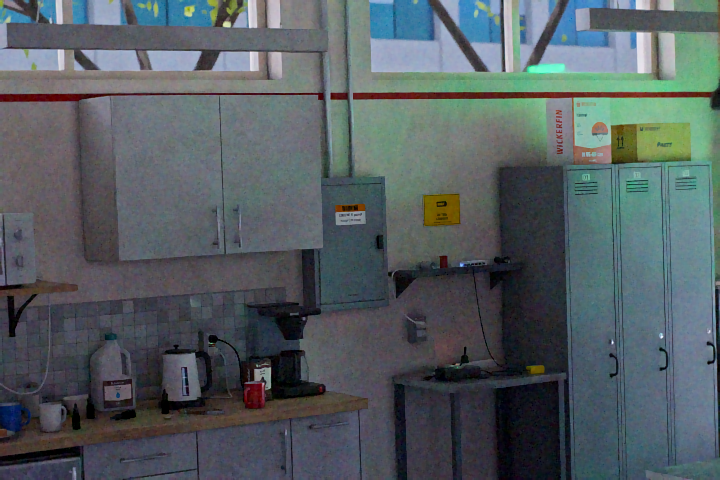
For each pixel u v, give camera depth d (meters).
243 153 6.265
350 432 6.255
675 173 7.313
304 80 6.782
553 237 7.030
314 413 6.118
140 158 6.028
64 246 6.212
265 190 6.321
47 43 5.275
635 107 7.795
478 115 7.281
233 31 5.648
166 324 6.451
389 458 7.052
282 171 6.361
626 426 7.179
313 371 6.832
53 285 5.819
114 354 6.128
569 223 6.978
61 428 5.709
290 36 5.773
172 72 6.581
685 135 7.461
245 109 6.266
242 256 6.637
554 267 7.035
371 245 6.855
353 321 6.937
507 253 7.312
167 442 5.829
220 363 6.587
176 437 5.848
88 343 6.271
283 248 6.370
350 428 6.255
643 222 7.212
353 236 6.805
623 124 7.404
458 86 7.218
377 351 7.007
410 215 7.089
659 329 7.277
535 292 7.156
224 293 6.591
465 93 7.239
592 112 7.210
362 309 6.961
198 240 6.166
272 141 6.334
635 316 7.196
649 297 7.240
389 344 7.041
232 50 5.697
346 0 6.832
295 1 6.751
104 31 5.383
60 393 6.211
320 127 6.829
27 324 6.133
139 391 6.392
